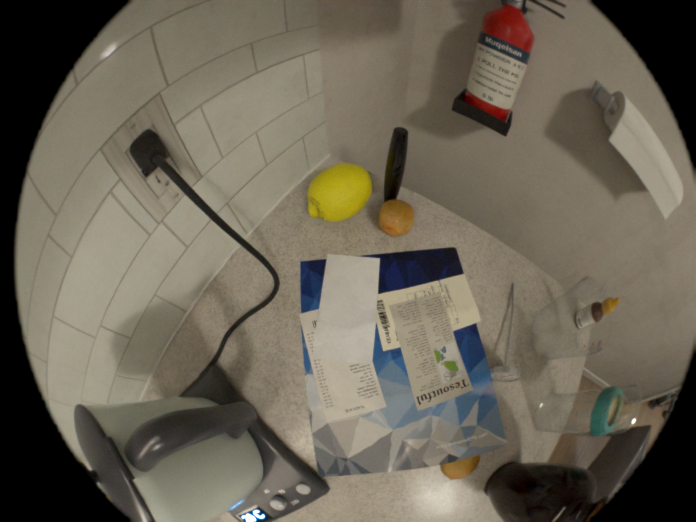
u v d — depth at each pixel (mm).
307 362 246
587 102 214
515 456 175
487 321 269
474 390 216
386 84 417
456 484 168
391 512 152
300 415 218
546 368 231
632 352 462
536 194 517
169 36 61
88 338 98
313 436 204
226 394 204
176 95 115
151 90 88
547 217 540
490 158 539
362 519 146
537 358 240
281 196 349
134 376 177
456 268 302
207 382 208
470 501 148
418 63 424
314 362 246
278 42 162
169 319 233
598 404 99
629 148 145
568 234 516
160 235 180
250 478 130
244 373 236
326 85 283
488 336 260
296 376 239
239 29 113
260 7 105
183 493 51
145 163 109
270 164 288
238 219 289
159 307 210
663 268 201
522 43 181
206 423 87
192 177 187
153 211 159
